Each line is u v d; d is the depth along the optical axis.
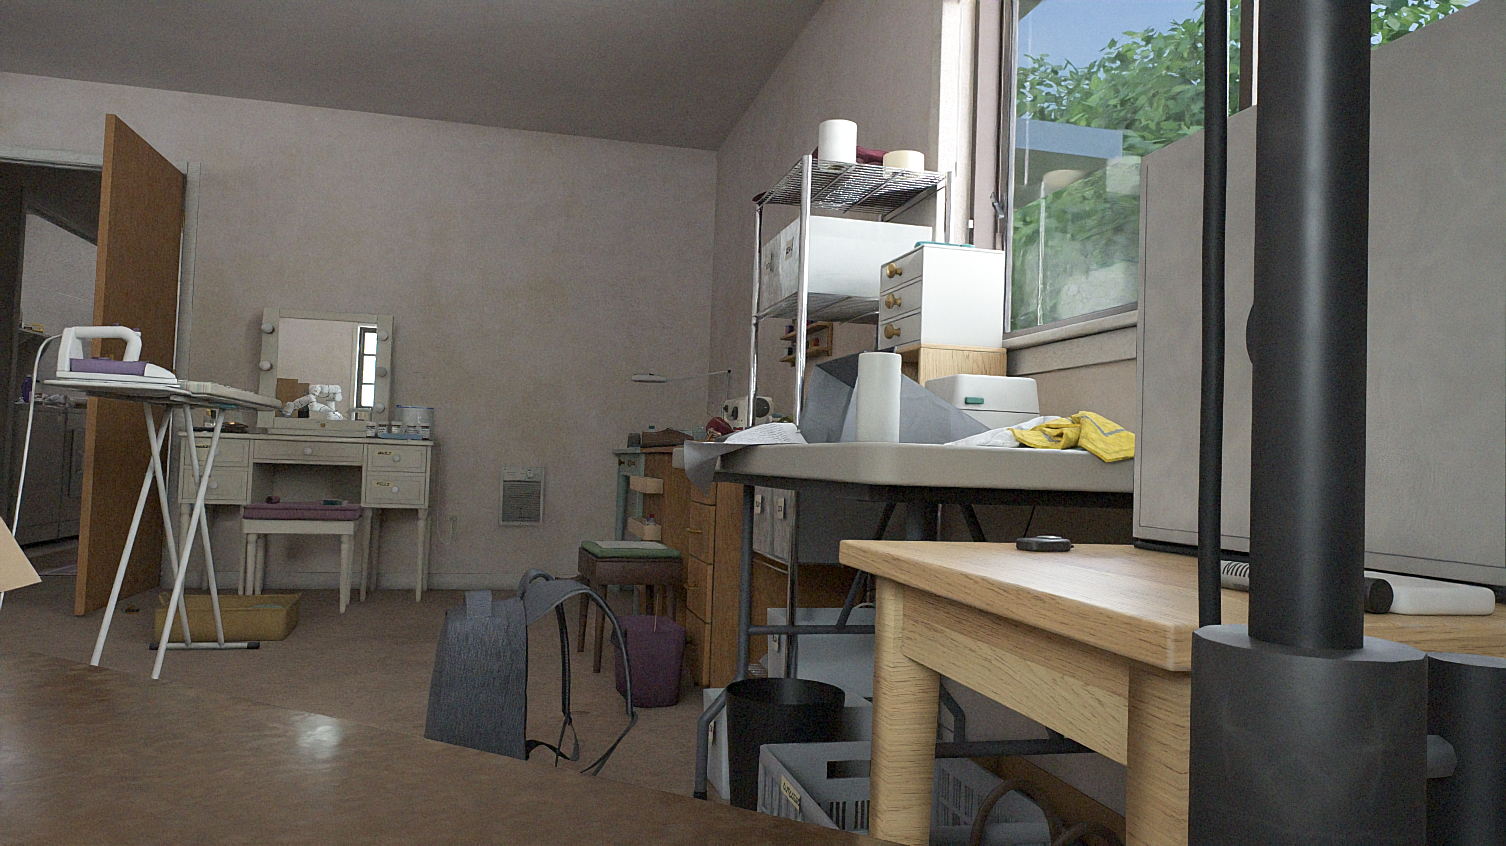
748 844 0.721
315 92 4.959
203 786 0.801
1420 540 0.708
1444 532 0.691
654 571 3.345
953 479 1.078
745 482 1.748
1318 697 0.168
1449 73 0.703
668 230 5.589
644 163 5.568
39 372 7.901
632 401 5.513
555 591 1.880
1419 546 0.709
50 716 0.986
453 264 5.307
